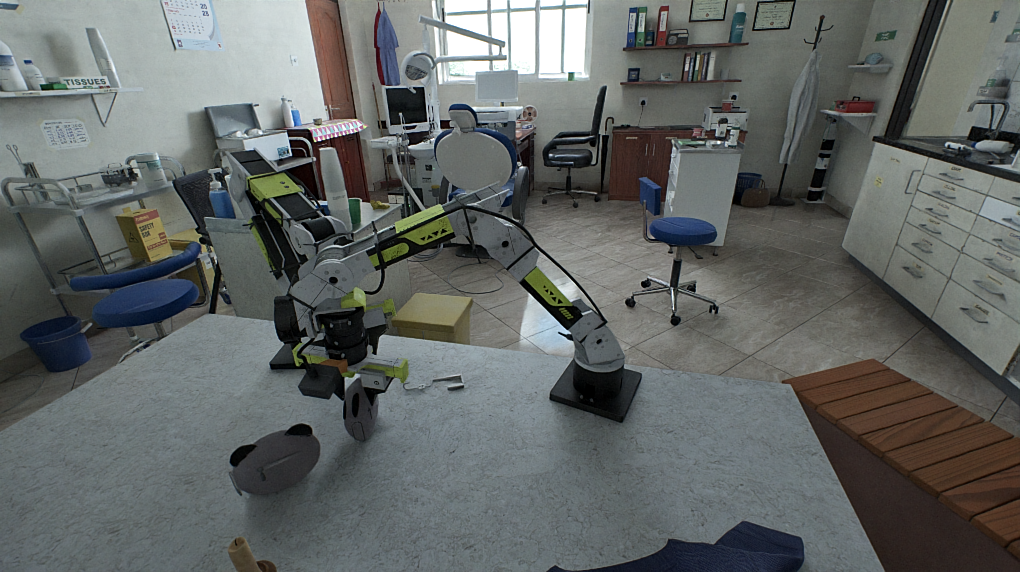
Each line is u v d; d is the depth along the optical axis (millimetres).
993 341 1943
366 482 689
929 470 1035
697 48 4554
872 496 1132
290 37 3953
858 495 1168
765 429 767
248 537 611
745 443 740
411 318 1876
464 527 616
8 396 2113
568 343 2398
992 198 2009
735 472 687
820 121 4573
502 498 656
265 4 3652
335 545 597
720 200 3252
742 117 4341
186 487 689
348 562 576
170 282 1985
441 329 1836
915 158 2548
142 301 1821
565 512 633
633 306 2740
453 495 663
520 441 757
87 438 791
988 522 915
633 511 631
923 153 2457
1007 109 2497
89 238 2121
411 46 5200
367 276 1782
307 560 580
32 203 2201
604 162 5140
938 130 3682
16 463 742
